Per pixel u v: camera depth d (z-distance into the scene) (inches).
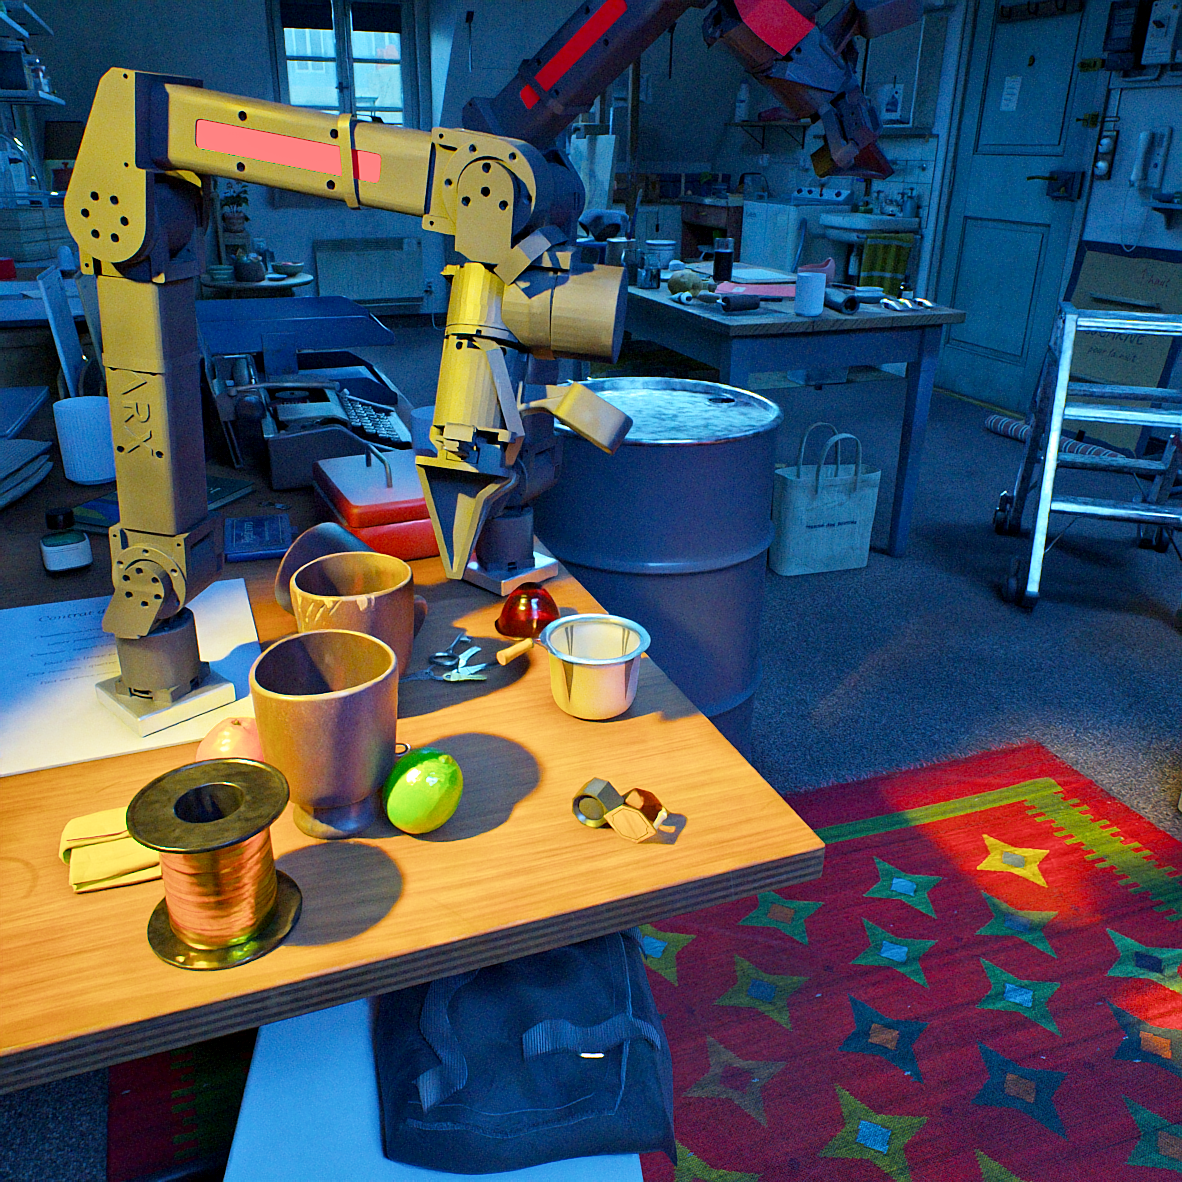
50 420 66.57
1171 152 155.64
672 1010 58.82
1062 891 68.57
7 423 62.29
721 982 60.83
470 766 30.29
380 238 257.53
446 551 26.66
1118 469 123.40
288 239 254.68
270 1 236.95
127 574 29.93
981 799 78.15
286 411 53.74
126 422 28.64
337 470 47.75
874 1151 50.70
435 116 252.63
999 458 164.19
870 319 107.94
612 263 132.79
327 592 33.15
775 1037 57.13
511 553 41.70
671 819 28.03
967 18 190.12
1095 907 67.16
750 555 70.33
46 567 42.68
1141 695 93.55
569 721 32.71
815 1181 49.21
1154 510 106.42
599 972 34.16
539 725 32.46
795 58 30.82
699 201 250.60
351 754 25.51
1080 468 125.20
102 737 31.30
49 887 25.22
